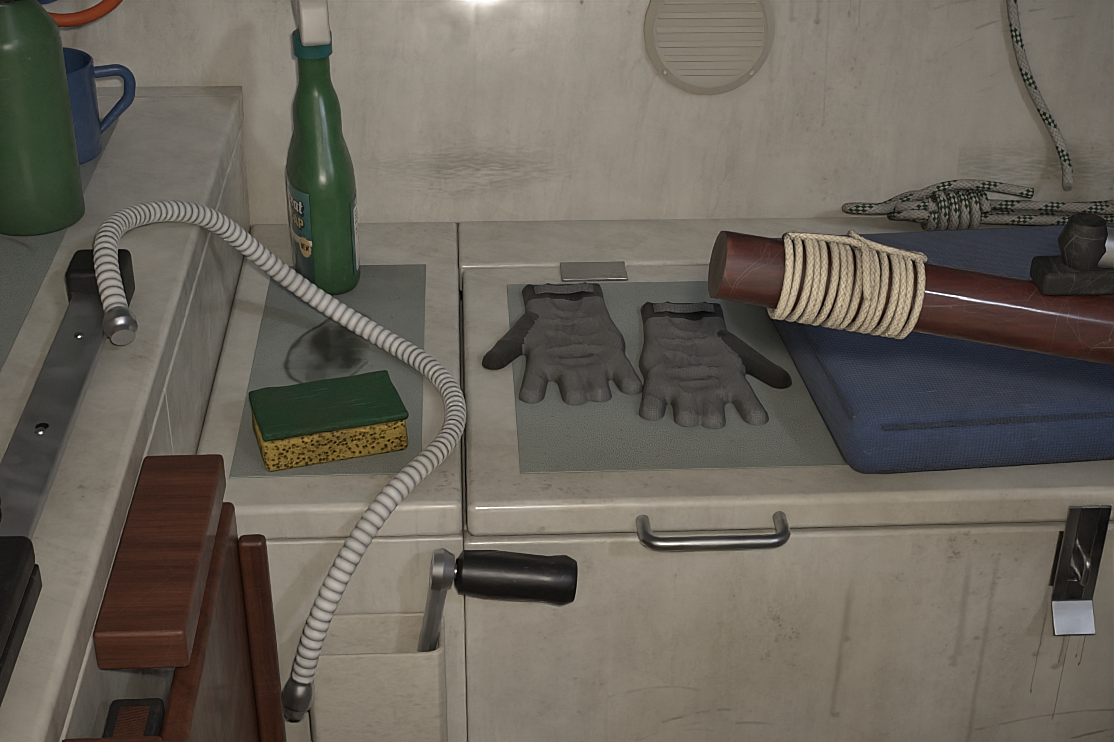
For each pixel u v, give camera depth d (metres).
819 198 1.623
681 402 1.296
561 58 1.569
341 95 1.569
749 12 1.556
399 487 1.182
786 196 1.621
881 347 1.289
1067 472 1.235
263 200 1.597
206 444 1.256
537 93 1.578
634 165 1.604
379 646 1.245
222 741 0.993
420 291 1.479
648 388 1.318
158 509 0.997
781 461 1.242
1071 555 1.238
